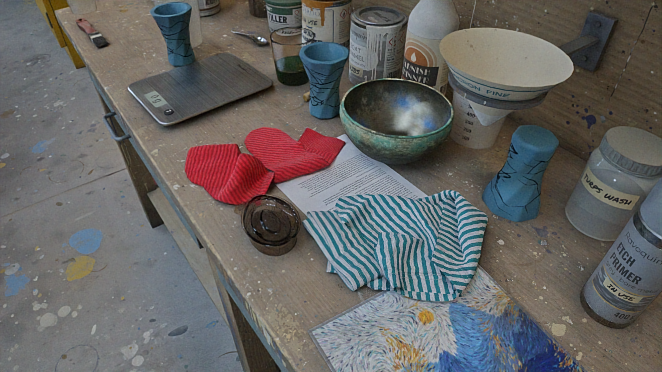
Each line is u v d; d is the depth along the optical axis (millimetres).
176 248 1713
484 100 467
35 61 2936
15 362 1346
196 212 616
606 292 463
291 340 473
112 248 1708
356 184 661
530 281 531
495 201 615
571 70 458
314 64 702
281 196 641
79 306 1508
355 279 507
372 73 845
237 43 1033
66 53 3023
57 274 1609
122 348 1396
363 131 623
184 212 630
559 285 527
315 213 591
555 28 659
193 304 1525
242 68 899
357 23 796
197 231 601
